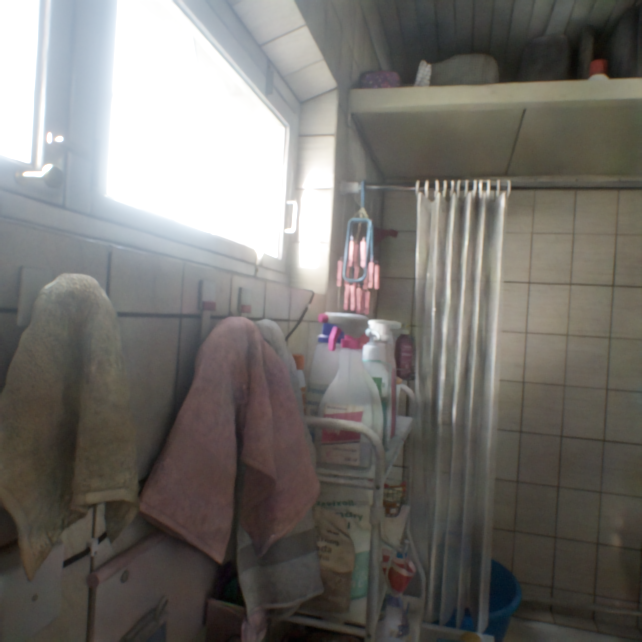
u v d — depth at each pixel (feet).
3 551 1.513
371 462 3.250
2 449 1.260
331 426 3.001
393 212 7.716
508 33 6.144
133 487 1.384
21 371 1.315
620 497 6.917
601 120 5.229
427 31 6.178
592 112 5.053
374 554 2.928
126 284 1.989
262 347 2.584
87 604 1.881
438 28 6.103
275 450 2.576
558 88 4.821
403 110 5.243
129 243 2.580
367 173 6.477
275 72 4.315
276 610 2.766
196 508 2.168
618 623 6.904
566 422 7.094
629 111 4.981
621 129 5.426
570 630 6.698
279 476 2.554
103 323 1.473
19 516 1.289
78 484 1.322
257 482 2.561
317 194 4.948
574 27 5.925
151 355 2.179
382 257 7.749
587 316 7.044
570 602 6.952
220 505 2.310
